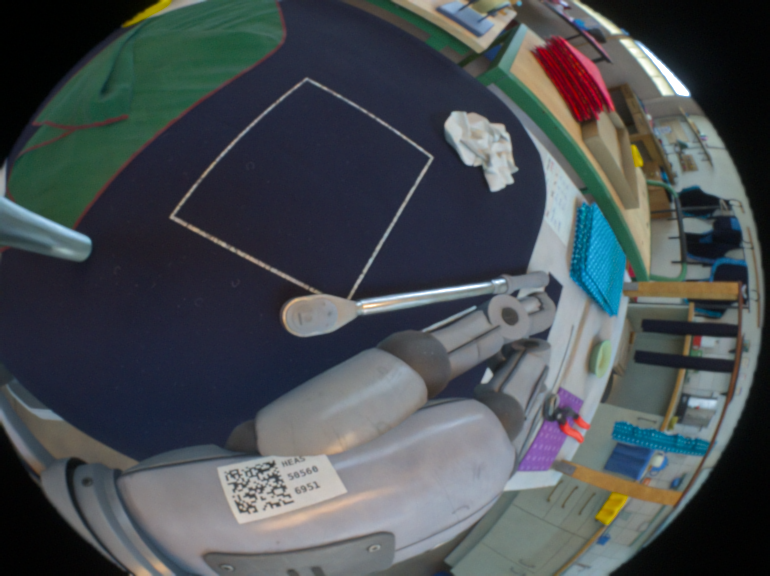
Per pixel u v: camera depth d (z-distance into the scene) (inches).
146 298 7.04
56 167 4.78
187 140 7.20
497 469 2.21
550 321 3.71
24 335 4.71
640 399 57.75
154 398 7.07
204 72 6.94
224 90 7.46
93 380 6.13
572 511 40.66
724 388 29.57
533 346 3.82
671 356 14.06
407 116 10.59
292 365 8.97
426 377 2.74
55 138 4.40
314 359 9.28
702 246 51.14
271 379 8.69
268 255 8.60
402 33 10.51
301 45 8.41
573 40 64.33
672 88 39.71
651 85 54.99
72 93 3.82
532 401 2.92
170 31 5.16
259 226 8.44
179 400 7.43
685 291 14.65
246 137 8.04
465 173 11.88
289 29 8.05
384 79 10.10
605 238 16.39
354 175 9.69
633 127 92.41
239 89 7.69
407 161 10.59
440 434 2.18
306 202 9.03
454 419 2.33
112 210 6.36
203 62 6.81
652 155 65.62
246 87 7.79
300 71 8.55
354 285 9.80
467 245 11.88
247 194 8.22
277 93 8.30
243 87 7.74
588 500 38.77
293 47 8.28
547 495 49.35
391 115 10.27
